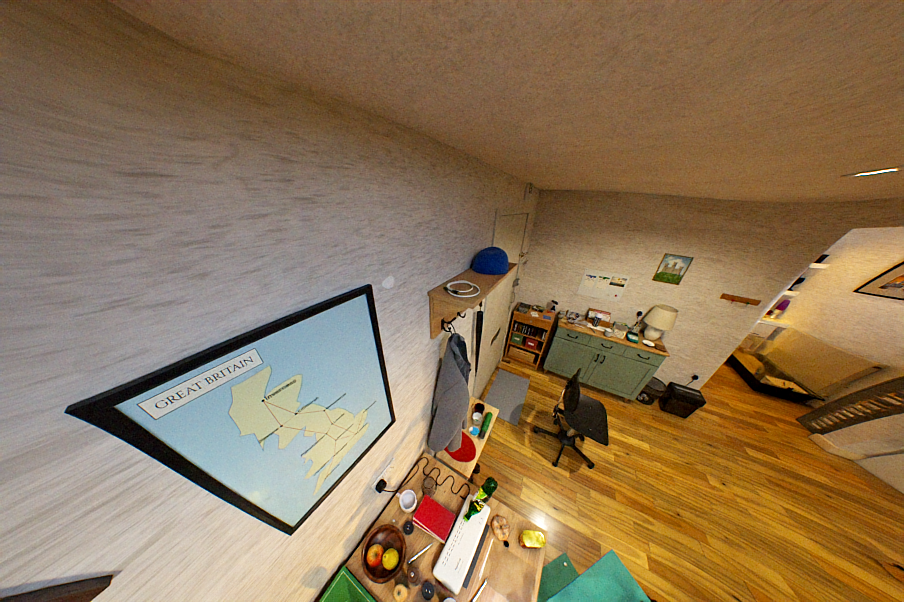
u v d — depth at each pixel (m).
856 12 0.160
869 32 0.177
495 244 1.277
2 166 0.135
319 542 0.588
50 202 0.147
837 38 0.177
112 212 0.170
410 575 0.624
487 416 1.640
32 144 0.139
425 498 0.931
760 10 0.149
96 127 0.154
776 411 1.985
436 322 0.861
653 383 2.253
